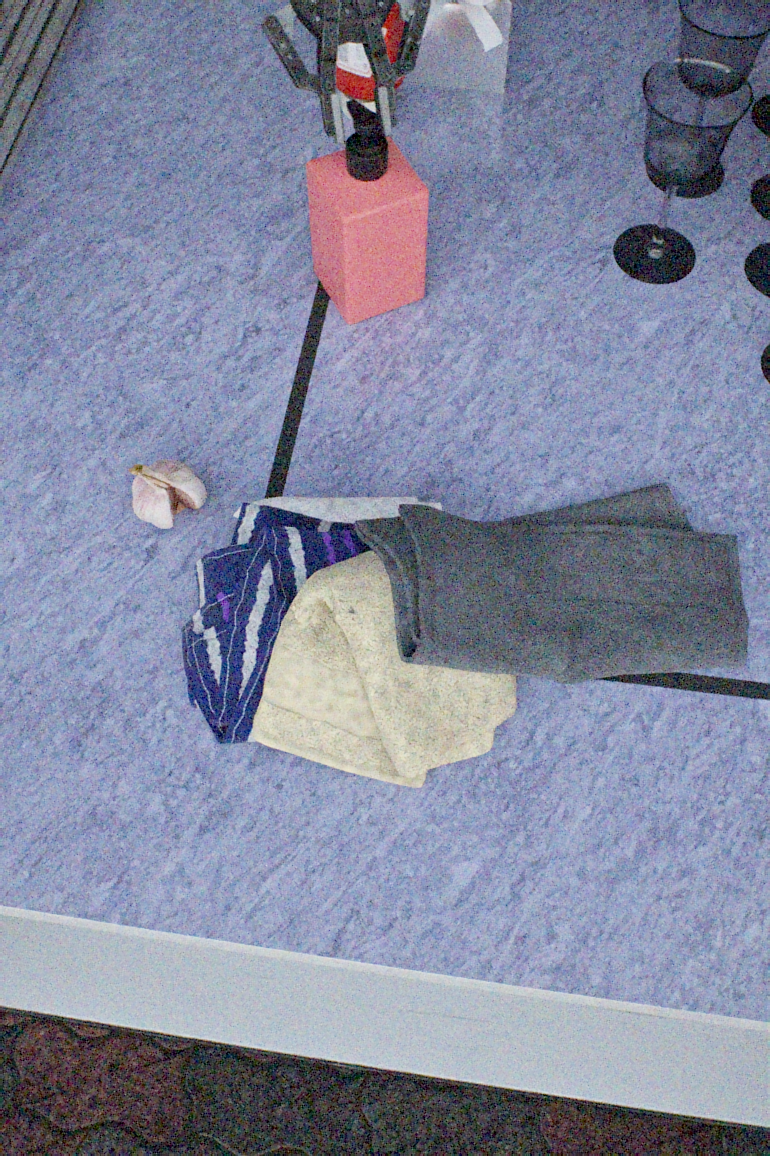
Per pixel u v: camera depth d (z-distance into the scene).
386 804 0.827
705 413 0.997
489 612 0.838
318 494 0.958
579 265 1.083
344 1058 1.274
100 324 1.050
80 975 1.319
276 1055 1.317
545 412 0.998
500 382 1.014
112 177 1.145
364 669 0.799
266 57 1.234
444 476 0.966
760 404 1.001
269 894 0.796
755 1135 1.449
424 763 0.798
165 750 0.848
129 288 1.072
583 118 1.184
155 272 1.081
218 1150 1.446
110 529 0.942
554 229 1.106
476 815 0.823
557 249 1.093
